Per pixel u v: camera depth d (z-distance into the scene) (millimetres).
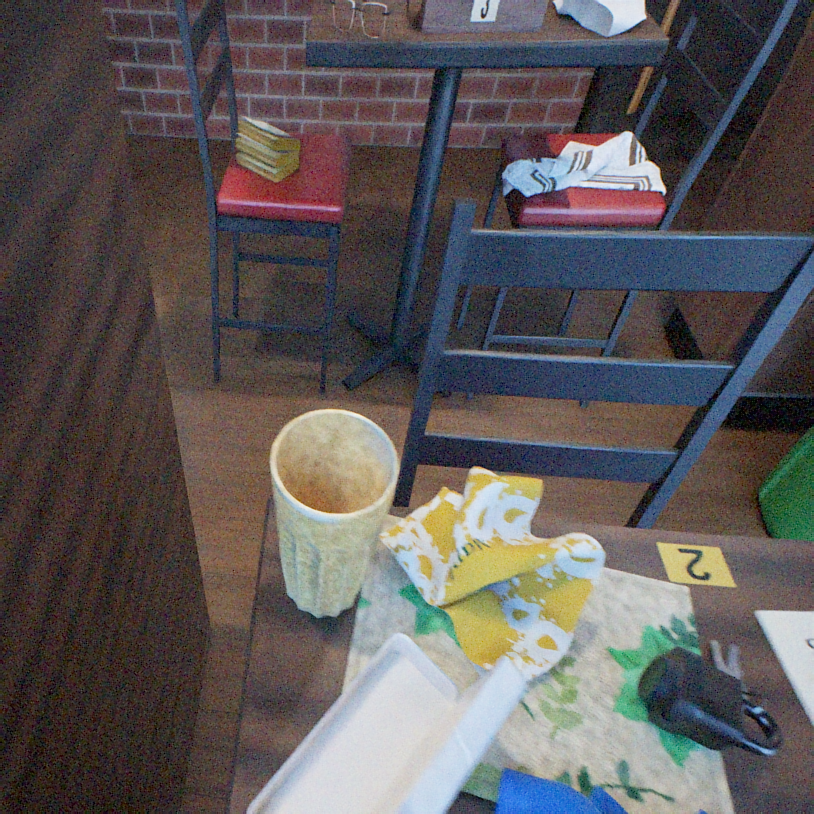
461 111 2557
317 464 349
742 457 1551
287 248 2195
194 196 2435
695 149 2467
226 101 2633
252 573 1363
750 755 322
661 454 646
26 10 377
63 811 521
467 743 240
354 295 2014
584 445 651
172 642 905
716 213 1624
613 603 372
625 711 332
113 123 526
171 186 2486
